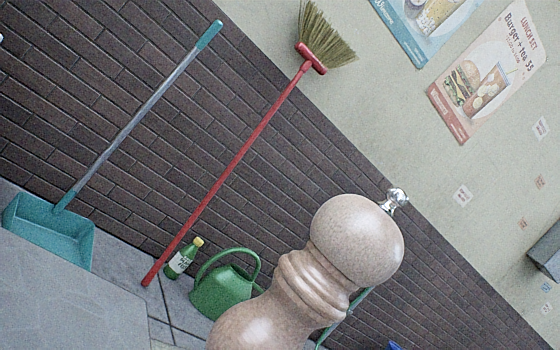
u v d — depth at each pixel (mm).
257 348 266
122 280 1531
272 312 274
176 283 1811
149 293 1593
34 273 246
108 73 1485
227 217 1909
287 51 1689
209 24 1541
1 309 209
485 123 2250
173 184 1751
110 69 1482
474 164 2350
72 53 1420
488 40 2026
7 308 212
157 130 1631
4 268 232
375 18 1768
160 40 1502
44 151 1515
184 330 1568
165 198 1761
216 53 1594
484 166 2387
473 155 2318
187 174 1755
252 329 270
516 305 3142
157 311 1535
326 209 274
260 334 269
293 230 2079
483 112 2208
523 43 2112
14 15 1320
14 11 1315
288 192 1975
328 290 266
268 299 280
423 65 1950
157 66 1535
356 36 1770
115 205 1695
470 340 3112
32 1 1322
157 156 1674
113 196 1676
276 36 1647
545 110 2378
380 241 257
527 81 2234
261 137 1808
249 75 1673
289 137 1855
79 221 1480
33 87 1420
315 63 1653
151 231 1801
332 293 267
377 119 1985
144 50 1497
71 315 241
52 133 1500
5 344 195
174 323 1553
